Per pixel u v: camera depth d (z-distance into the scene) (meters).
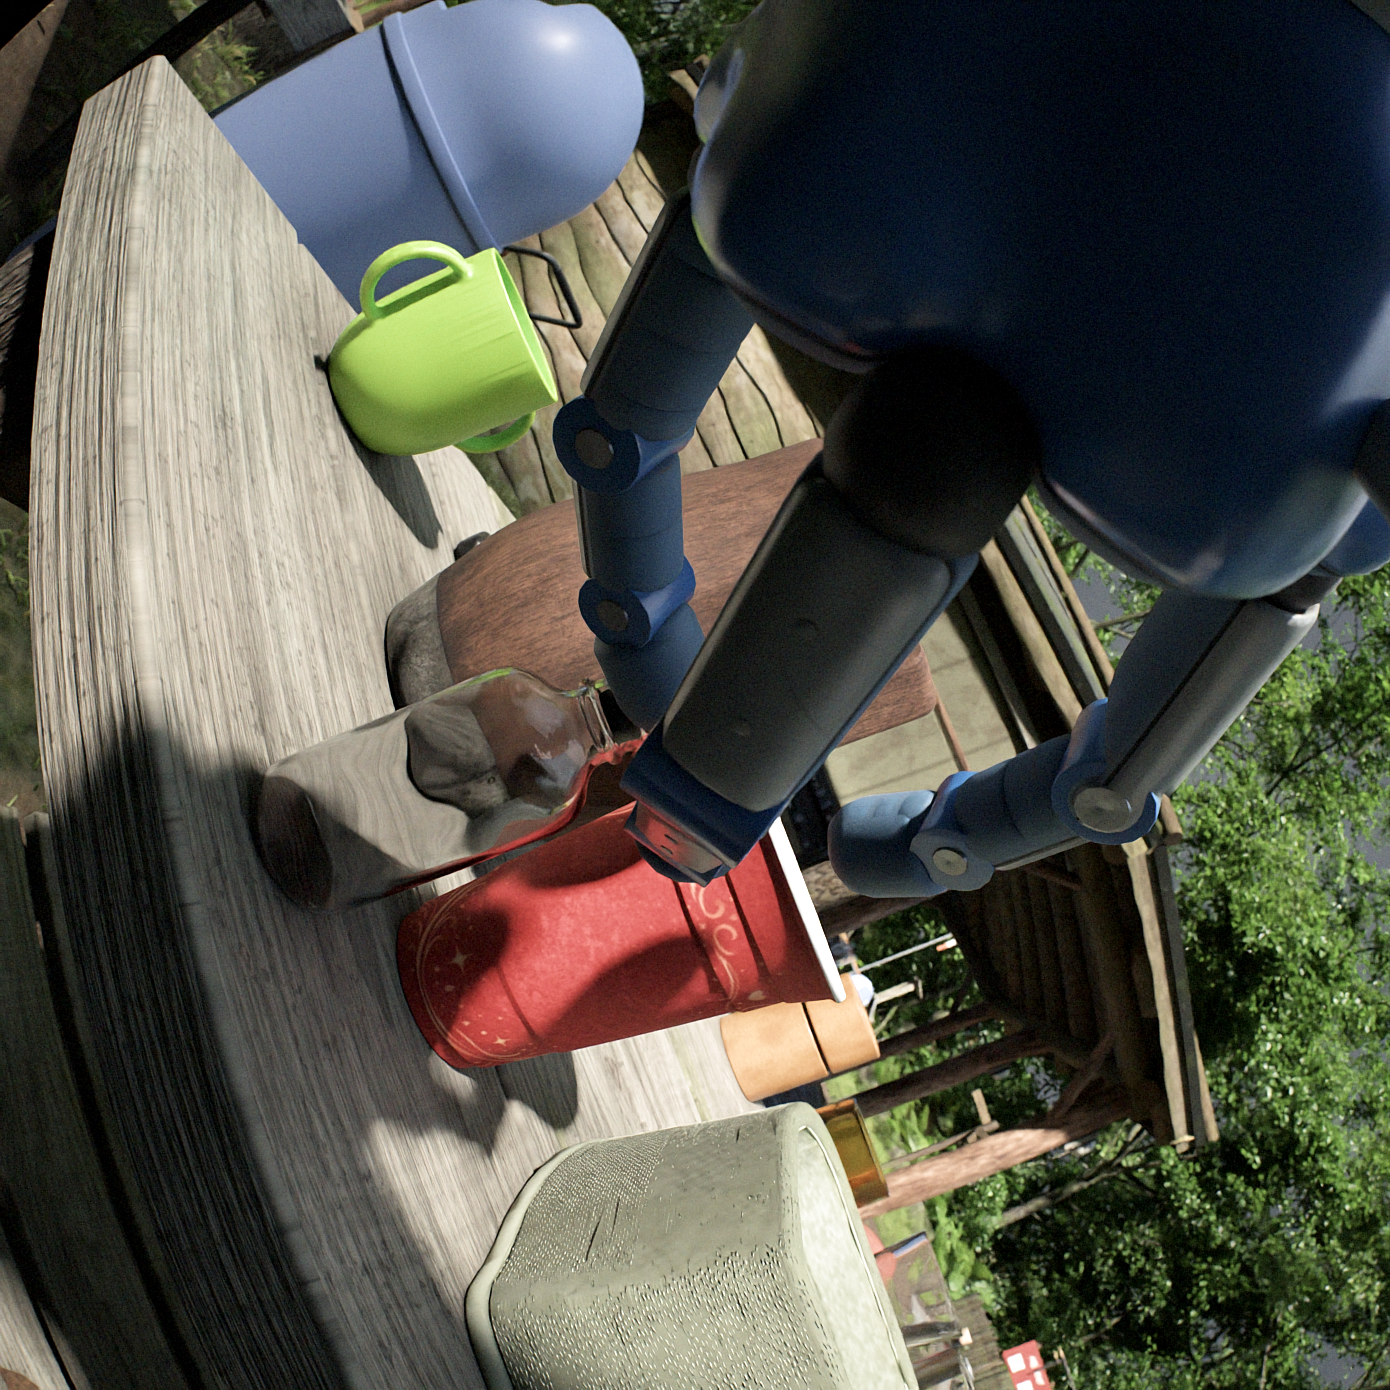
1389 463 0.060
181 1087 0.152
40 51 1.109
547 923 0.229
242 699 0.207
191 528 0.205
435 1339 0.170
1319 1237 20.093
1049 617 3.773
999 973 9.549
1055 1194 20.537
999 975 9.557
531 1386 0.178
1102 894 4.063
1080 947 6.405
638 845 0.157
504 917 0.233
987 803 0.154
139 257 0.203
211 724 0.189
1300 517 0.066
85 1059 0.598
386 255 0.314
